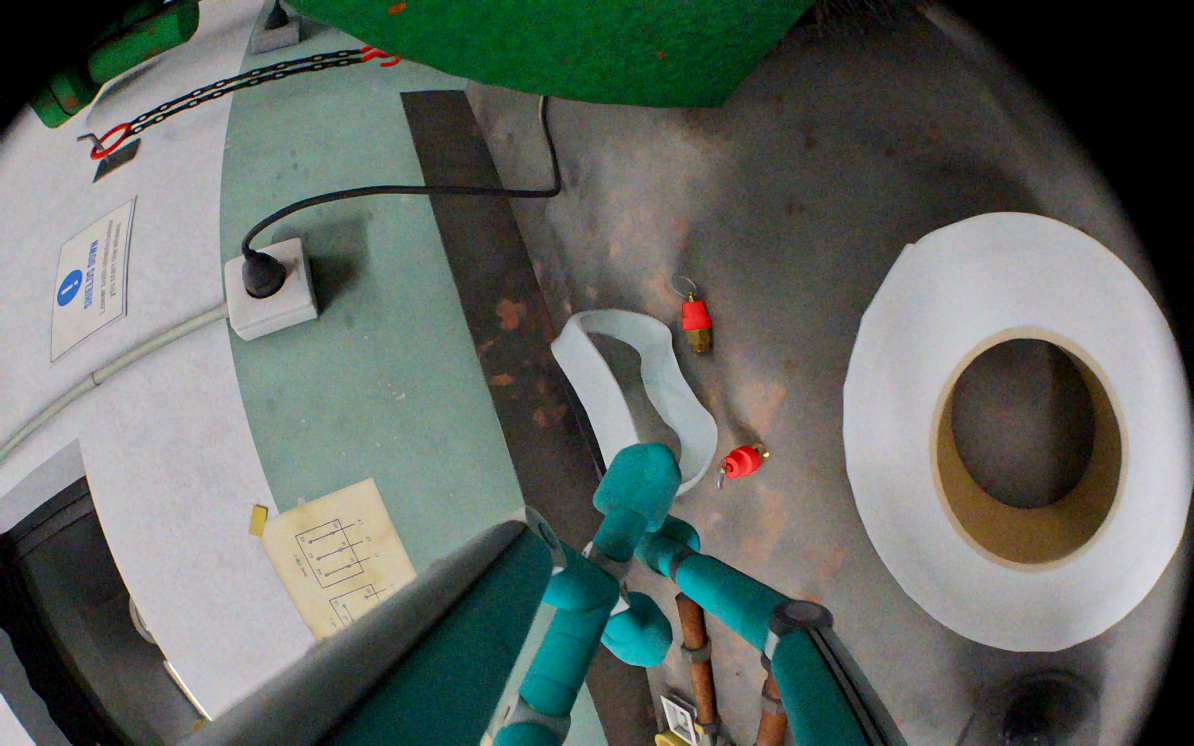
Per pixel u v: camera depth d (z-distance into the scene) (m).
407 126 0.308
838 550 0.179
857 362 0.099
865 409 0.103
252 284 0.232
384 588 0.373
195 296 0.256
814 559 0.198
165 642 0.269
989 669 0.083
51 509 0.269
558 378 0.390
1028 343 0.051
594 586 0.087
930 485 0.086
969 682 0.094
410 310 0.355
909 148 0.052
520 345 0.371
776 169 0.116
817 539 0.192
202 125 0.181
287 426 0.321
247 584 0.314
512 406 0.374
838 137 0.077
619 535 0.105
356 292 0.330
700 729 0.340
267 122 0.229
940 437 0.085
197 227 0.236
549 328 0.381
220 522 0.299
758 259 0.158
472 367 0.388
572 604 0.084
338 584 0.353
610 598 0.097
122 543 0.245
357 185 0.305
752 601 0.077
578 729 0.494
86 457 0.215
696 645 0.319
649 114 0.151
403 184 0.326
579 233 0.277
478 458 0.401
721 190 0.151
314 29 0.177
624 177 0.203
